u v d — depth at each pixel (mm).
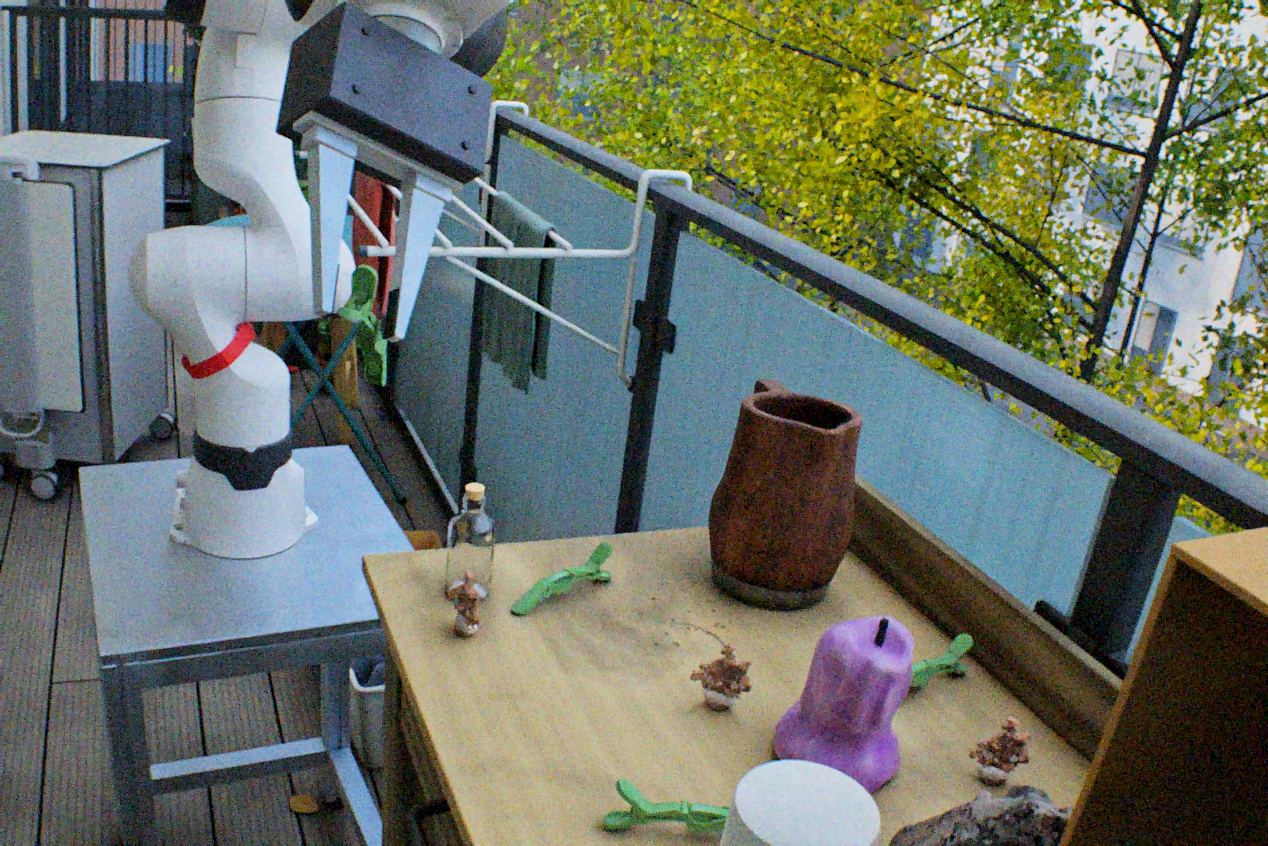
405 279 678
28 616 2214
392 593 919
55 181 2373
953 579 944
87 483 1404
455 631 877
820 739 733
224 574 1243
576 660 859
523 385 1761
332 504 1440
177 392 3468
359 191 2078
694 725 796
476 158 708
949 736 812
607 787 721
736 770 752
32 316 2476
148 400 2963
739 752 771
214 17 1095
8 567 2378
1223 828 419
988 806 575
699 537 1082
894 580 1024
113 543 1272
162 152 2851
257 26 1121
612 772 736
